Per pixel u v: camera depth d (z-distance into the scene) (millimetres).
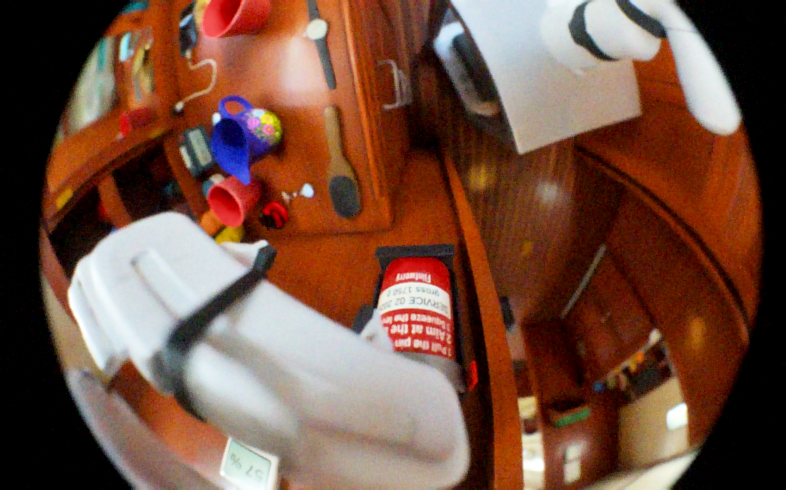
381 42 370
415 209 534
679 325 430
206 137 332
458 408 84
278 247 480
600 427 916
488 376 185
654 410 488
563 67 272
